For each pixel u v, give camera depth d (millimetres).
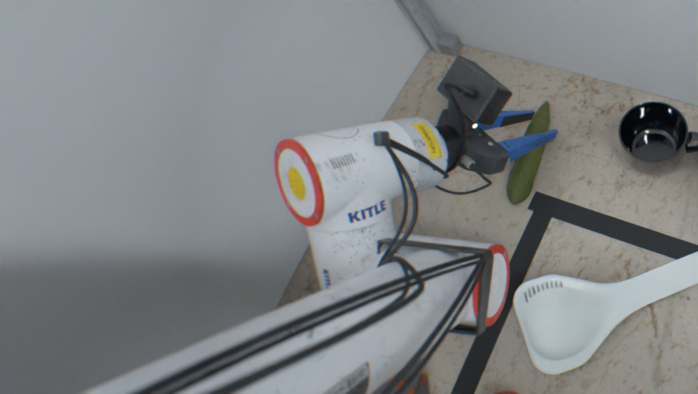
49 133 269
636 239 614
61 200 287
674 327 571
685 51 587
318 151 344
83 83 284
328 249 376
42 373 294
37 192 270
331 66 558
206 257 448
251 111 463
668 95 693
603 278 594
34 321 283
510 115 611
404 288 260
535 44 678
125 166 336
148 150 356
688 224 623
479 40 714
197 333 451
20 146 255
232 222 474
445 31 719
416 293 246
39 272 281
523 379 545
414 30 687
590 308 567
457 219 623
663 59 617
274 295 561
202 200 429
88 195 307
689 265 589
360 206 378
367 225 387
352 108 617
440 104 695
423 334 311
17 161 256
